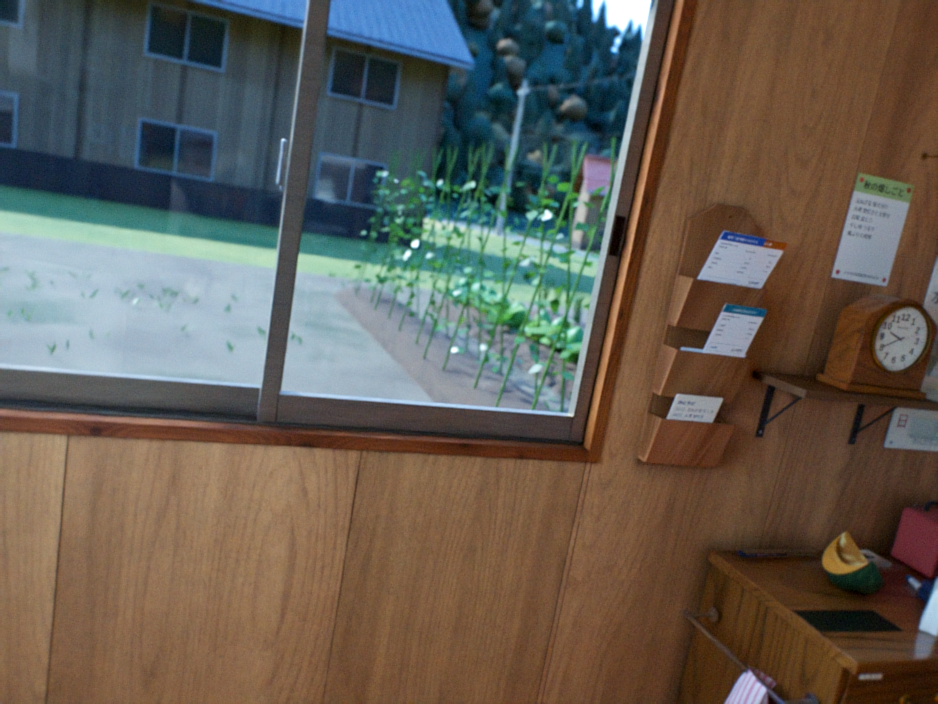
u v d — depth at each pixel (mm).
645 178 1391
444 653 1492
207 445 1254
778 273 1538
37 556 1210
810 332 1598
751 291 1460
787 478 1670
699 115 1402
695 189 1434
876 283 1623
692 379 1477
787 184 1497
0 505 1175
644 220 1408
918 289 1665
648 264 1439
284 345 1281
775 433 1631
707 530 1632
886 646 1341
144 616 1286
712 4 1360
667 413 1521
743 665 1410
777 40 1417
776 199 1497
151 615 1290
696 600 1667
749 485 1641
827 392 1455
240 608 1337
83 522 1220
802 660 1381
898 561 1757
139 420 1218
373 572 1403
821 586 1544
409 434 1387
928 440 1773
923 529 1698
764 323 1556
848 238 1571
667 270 1455
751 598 1513
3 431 1153
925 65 1536
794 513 1700
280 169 1220
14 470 1170
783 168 1485
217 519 1288
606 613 1597
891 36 1494
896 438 1739
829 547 1613
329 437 1311
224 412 1303
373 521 1380
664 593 1634
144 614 1285
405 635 1455
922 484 1807
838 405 1669
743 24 1388
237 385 1303
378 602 1421
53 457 1184
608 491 1528
